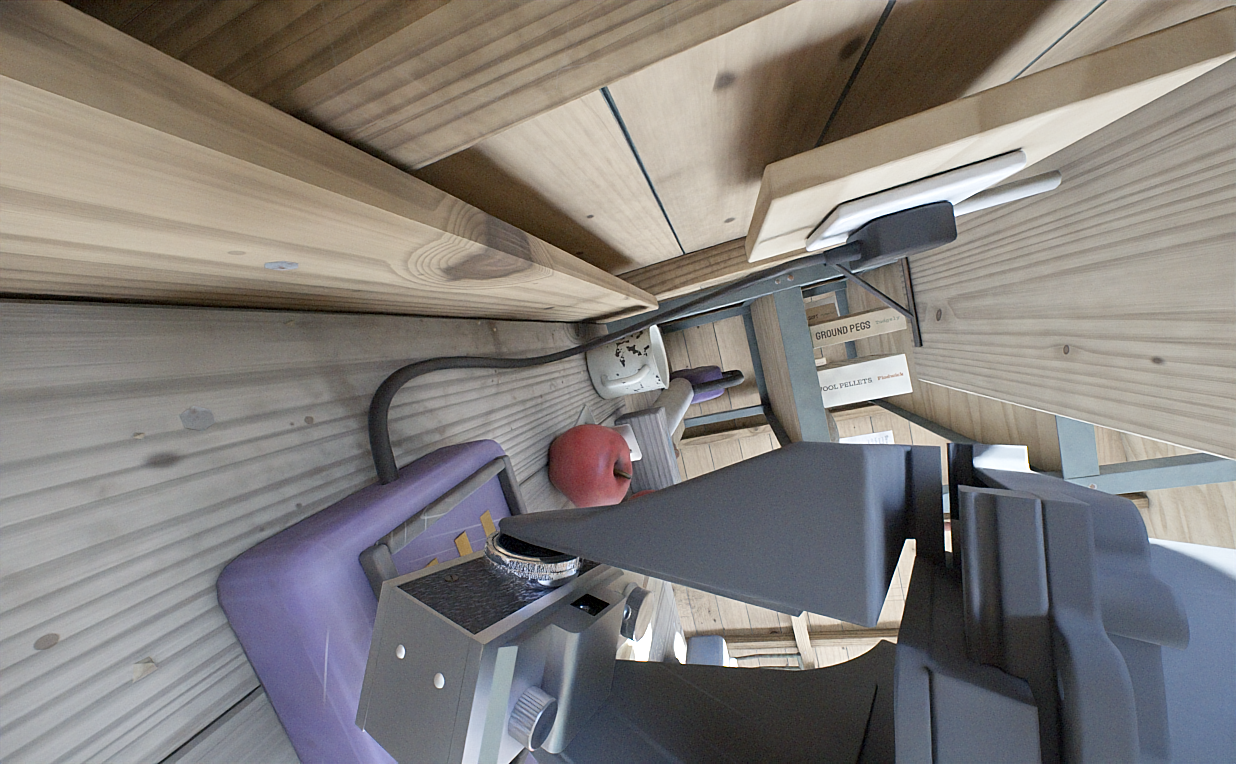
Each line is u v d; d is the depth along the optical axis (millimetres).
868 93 217
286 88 79
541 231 305
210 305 124
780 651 1600
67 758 82
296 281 122
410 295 168
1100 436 1238
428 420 195
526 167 207
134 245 81
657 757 69
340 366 157
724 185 303
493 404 250
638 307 440
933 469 79
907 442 1368
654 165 240
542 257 182
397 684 65
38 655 81
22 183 58
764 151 259
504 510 174
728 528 53
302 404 140
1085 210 245
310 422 142
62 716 82
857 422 1394
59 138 52
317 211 85
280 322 139
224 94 67
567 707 67
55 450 88
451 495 138
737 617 1620
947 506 547
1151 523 1217
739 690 89
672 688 87
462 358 221
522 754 144
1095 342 258
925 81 219
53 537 86
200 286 109
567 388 366
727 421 1500
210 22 80
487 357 247
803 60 174
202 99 64
